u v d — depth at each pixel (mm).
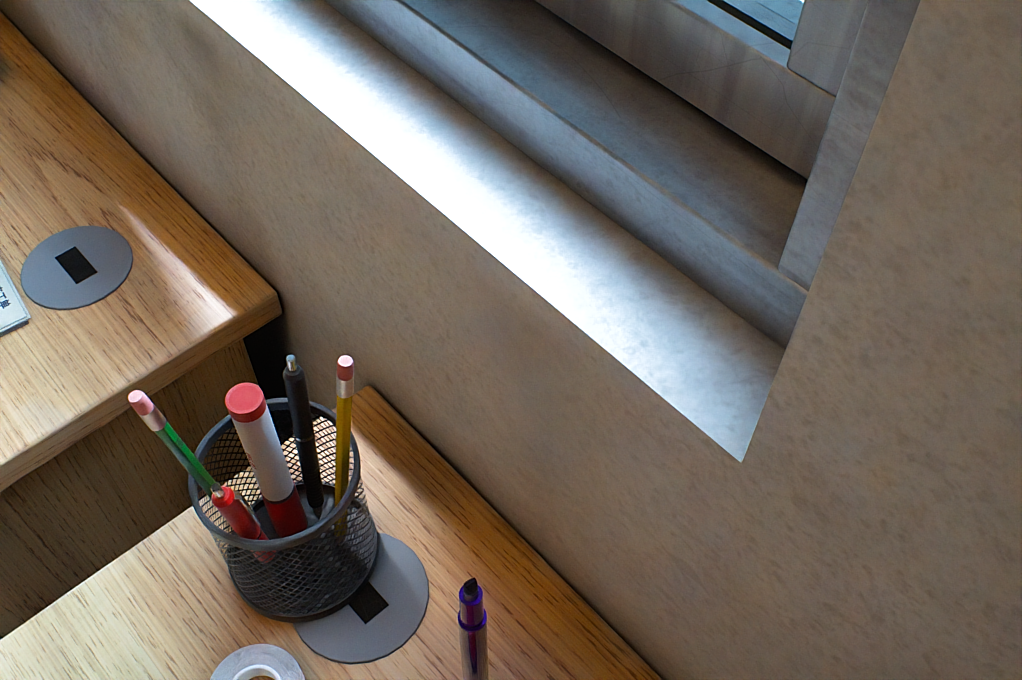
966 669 319
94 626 537
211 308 669
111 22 635
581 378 411
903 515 300
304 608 529
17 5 815
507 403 487
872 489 305
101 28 660
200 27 519
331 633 536
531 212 425
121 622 539
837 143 307
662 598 474
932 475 280
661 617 488
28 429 610
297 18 502
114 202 726
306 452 517
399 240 476
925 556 303
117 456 684
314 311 648
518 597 552
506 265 407
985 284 230
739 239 370
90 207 723
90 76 753
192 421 718
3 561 665
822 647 383
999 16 191
